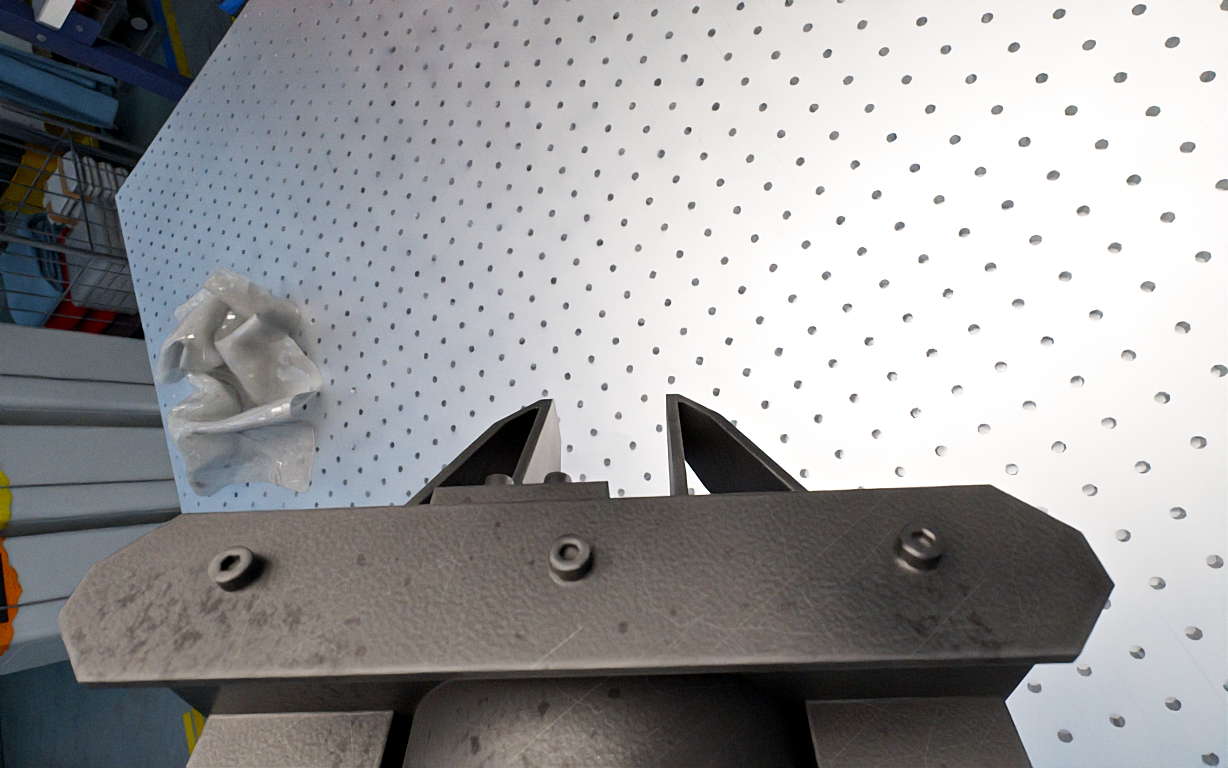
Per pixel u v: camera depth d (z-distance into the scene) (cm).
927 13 38.7
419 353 58.8
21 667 189.4
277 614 6.9
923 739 8.5
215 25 263.5
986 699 8.8
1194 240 31.6
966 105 37.2
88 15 289.3
